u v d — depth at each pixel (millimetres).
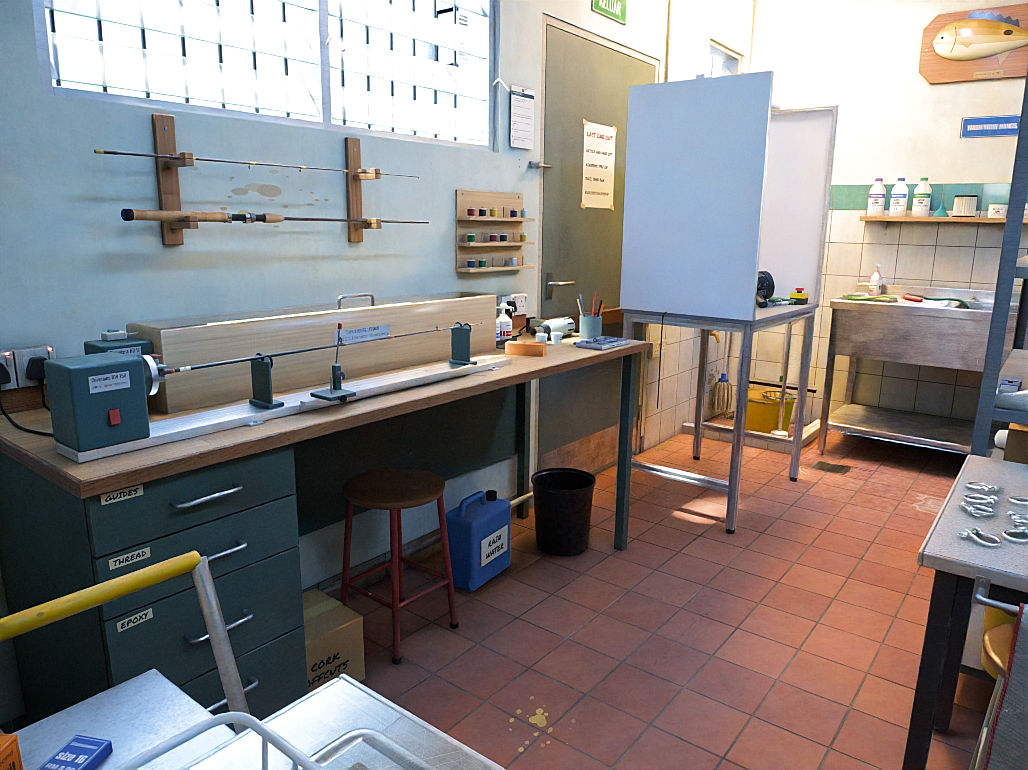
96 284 1715
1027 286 2636
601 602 2491
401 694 1987
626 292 3161
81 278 1686
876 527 3144
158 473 1285
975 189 3961
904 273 4252
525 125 2885
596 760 1748
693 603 2491
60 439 1308
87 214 1676
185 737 412
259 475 1488
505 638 2266
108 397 1288
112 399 1294
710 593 2561
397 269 2473
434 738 589
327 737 588
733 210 2806
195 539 1393
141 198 1768
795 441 3668
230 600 1475
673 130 2903
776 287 3645
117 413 1298
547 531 2822
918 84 4045
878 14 4106
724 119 2768
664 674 2091
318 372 1917
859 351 3904
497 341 2553
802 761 1747
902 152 4153
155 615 1349
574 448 3570
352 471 2410
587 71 3195
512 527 3103
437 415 2702
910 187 4157
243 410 1571
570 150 3180
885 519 3232
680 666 2130
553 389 3348
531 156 2962
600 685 2037
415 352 2193
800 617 2408
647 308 3110
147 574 945
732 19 4294
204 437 1438
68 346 1685
